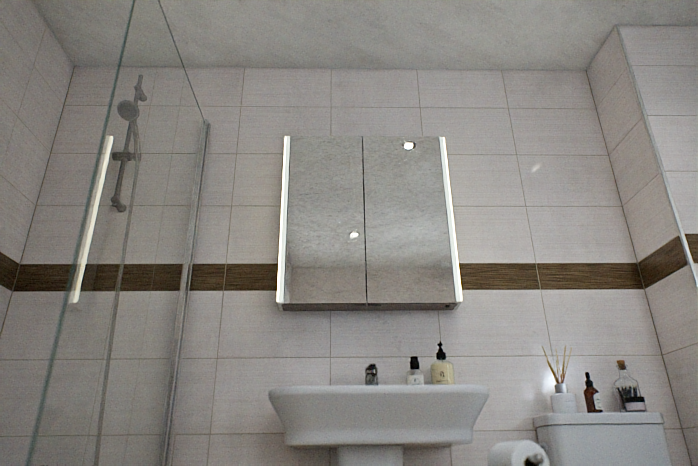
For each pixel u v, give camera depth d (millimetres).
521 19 2096
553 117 2256
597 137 2217
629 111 2026
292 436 1357
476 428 1704
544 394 1756
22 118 1922
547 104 2286
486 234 2007
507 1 2014
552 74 2360
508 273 1940
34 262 1910
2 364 1752
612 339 1844
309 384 1750
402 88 2303
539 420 1640
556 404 1643
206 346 1796
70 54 2242
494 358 1804
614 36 2134
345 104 2257
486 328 1849
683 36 2109
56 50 2158
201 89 2271
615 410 1740
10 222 1851
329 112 2236
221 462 1641
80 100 2228
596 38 2195
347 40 2188
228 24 2101
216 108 2229
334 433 1341
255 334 1818
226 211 2020
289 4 2014
